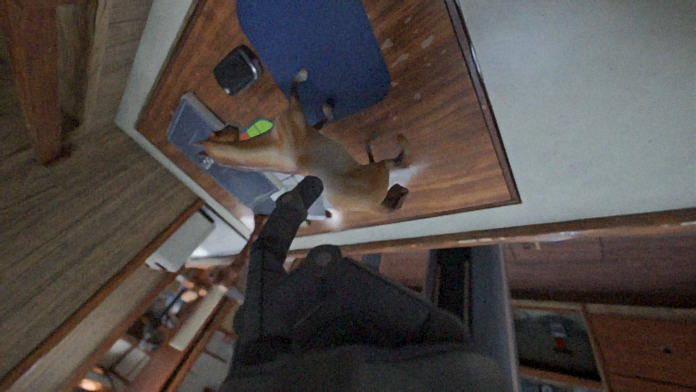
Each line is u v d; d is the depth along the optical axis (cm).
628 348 116.7
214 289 46.7
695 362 103.4
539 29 19.1
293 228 15.6
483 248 71.6
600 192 26.0
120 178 52.5
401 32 22.6
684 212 23.9
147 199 55.3
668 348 110.4
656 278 121.9
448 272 74.7
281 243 14.3
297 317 11.0
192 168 54.8
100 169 50.3
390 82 26.0
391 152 32.2
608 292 139.7
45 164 43.4
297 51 27.2
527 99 22.6
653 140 21.3
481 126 25.8
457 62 22.6
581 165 24.8
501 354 52.5
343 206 23.8
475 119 25.5
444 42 21.9
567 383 123.4
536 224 31.7
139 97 43.9
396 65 24.7
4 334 37.9
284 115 22.3
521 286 164.1
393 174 34.7
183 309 389.4
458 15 20.4
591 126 22.3
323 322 14.1
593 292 143.8
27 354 39.1
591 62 19.4
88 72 35.6
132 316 147.7
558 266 140.0
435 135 28.3
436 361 7.5
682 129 20.1
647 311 122.8
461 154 28.8
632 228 25.7
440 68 23.5
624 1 16.7
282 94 32.2
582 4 17.5
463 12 20.1
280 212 15.7
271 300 10.9
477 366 7.3
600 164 24.1
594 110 21.4
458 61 22.5
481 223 35.0
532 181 27.9
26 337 39.4
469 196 32.5
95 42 30.7
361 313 10.2
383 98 27.3
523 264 149.1
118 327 142.2
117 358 379.3
